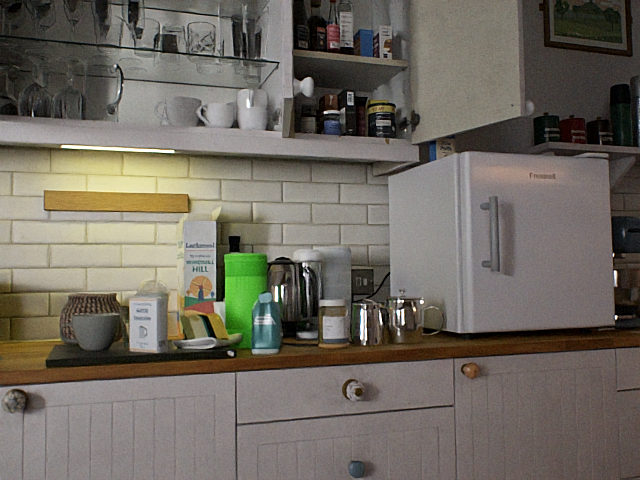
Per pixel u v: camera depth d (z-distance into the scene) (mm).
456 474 1562
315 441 1451
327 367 1468
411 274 1942
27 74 1836
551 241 1721
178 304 1897
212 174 1995
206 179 1992
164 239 1937
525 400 1632
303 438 1440
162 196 1920
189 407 1365
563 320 1719
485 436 1589
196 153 1972
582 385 1691
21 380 1246
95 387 1307
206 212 1982
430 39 1826
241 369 1384
